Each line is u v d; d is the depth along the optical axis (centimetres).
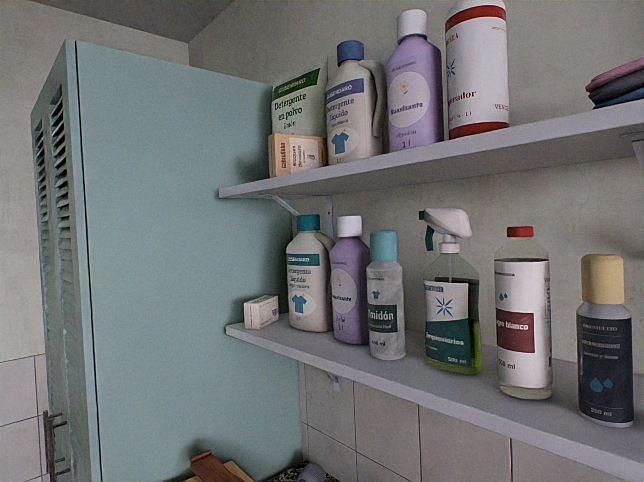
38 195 128.4
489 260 75.4
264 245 114.4
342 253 80.3
